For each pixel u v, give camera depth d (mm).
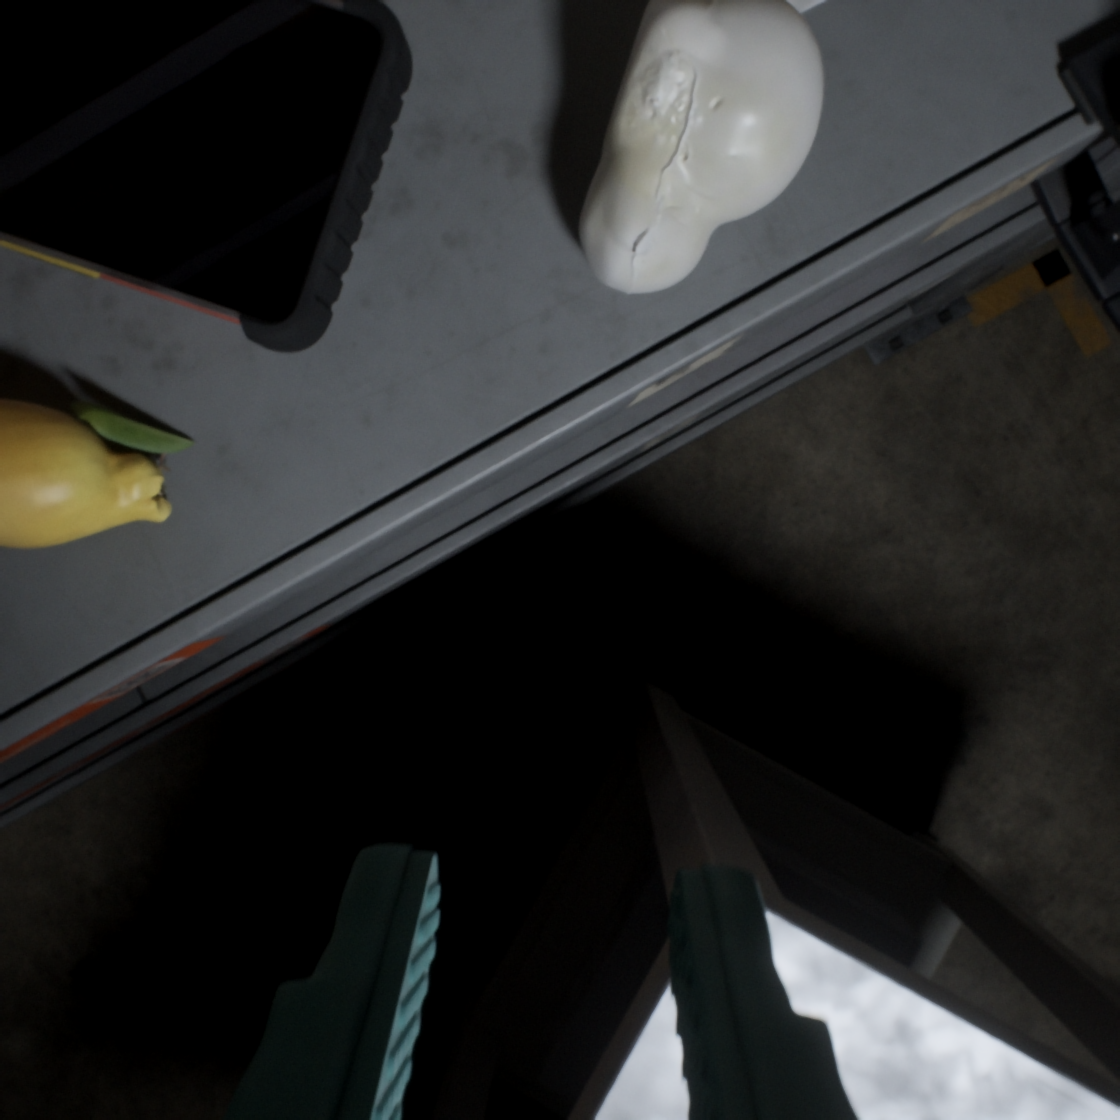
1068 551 1367
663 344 508
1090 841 1364
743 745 1189
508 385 492
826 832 1158
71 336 499
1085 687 1366
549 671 1390
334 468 494
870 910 1063
